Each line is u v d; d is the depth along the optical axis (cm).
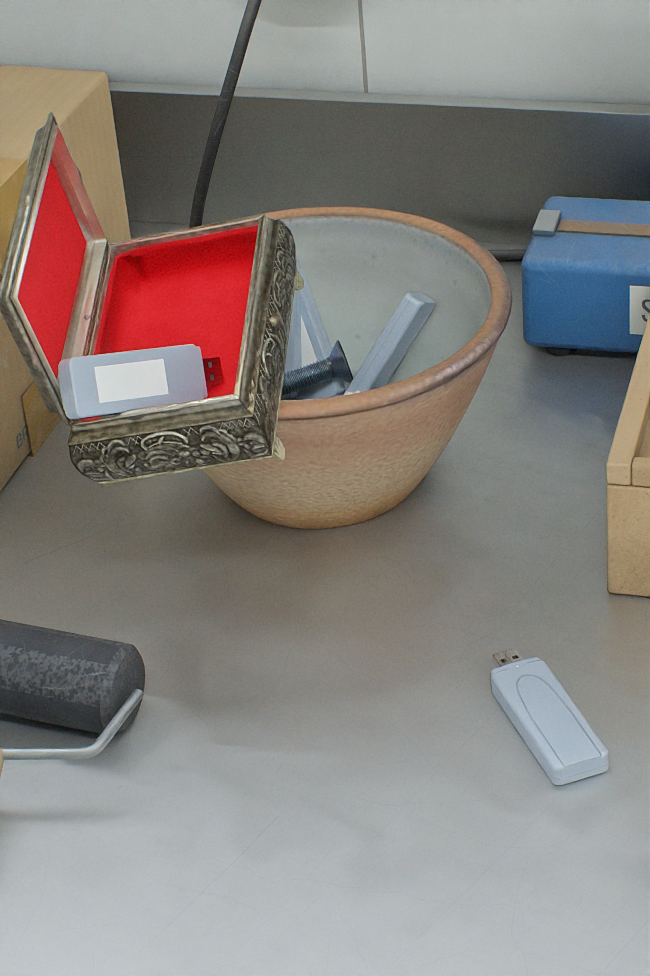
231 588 107.4
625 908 88.1
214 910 89.7
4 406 114.4
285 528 111.2
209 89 133.6
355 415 101.7
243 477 106.7
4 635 98.9
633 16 125.0
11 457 116.1
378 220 115.8
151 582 108.3
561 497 111.5
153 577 108.6
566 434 116.2
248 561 109.1
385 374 114.0
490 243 133.8
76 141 119.2
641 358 107.5
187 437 97.0
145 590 107.8
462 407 107.1
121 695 97.8
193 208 120.3
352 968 86.6
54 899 90.9
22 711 98.6
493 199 132.1
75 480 116.2
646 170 128.3
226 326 103.9
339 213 116.4
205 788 95.8
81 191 102.1
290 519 109.9
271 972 86.7
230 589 107.3
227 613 105.8
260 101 132.4
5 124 117.0
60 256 100.4
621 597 104.5
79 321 101.1
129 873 91.8
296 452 103.6
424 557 108.3
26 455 117.9
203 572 108.6
